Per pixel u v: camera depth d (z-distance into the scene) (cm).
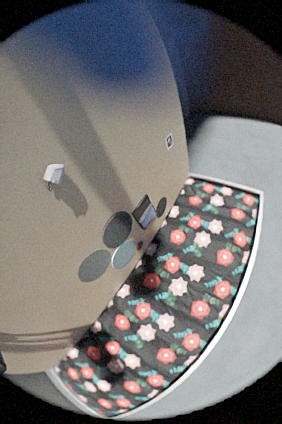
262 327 29.7
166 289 56.9
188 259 61.2
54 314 32.8
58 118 20.2
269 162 87.1
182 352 34.4
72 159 26.1
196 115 213.2
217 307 42.1
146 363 35.2
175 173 71.1
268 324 28.6
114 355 41.2
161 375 29.0
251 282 48.4
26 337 23.4
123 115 31.9
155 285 59.8
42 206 24.0
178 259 62.7
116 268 53.2
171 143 57.5
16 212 19.8
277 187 70.6
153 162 50.8
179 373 27.4
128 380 29.8
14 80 10.1
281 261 44.5
